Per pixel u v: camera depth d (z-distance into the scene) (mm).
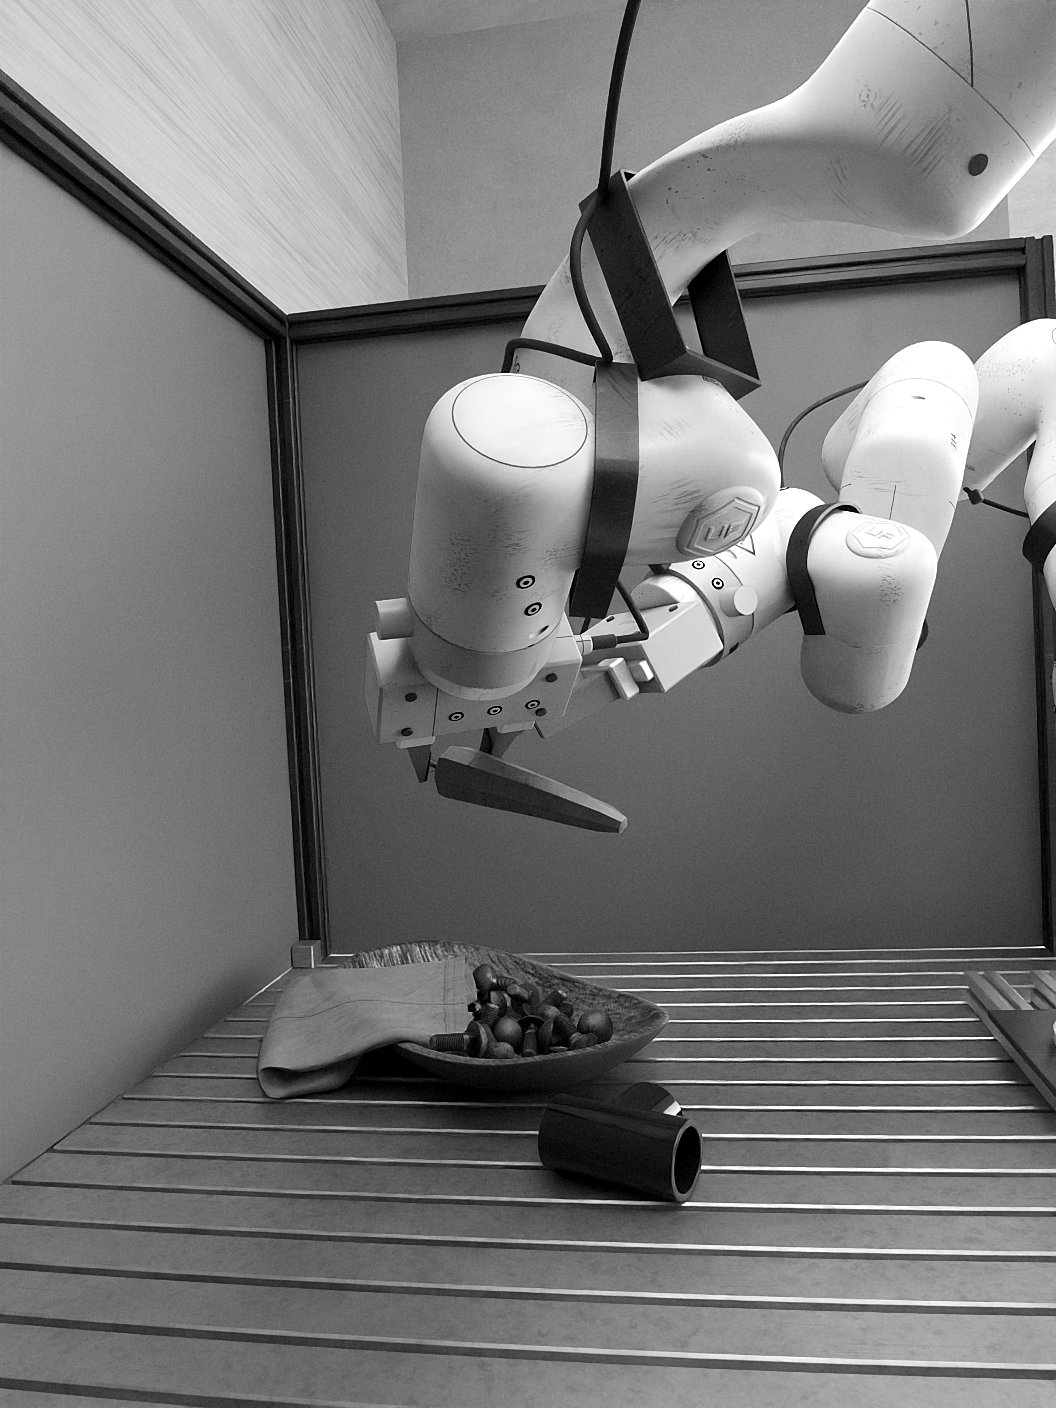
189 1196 676
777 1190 648
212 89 1256
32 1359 510
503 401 405
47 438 797
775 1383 469
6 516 744
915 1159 677
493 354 1217
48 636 789
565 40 2067
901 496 746
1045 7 322
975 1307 519
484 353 1219
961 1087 787
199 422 1054
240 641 1130
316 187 1615
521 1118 776
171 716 973
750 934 1200
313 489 1259
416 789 1255
